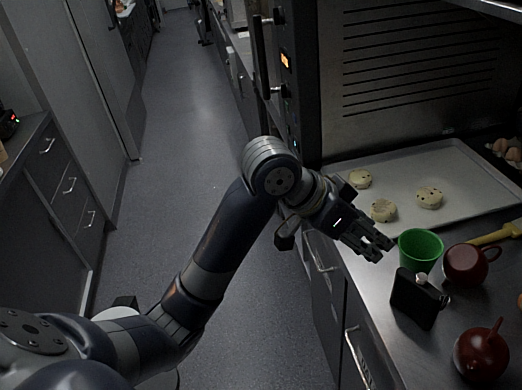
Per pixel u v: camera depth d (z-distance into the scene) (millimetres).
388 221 835
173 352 458
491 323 608
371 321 658
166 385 1382
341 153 1044
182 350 491
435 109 1013
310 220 473
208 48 5498
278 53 1021
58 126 1830
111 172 2517
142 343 379
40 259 1441
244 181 451
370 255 544
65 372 139
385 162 1027
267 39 1504
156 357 405
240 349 1582
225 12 2440
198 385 1473
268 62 1568
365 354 785
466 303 647
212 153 2955
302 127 963
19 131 1589
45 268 1463
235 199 438
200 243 481
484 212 796
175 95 4096
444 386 538
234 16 2395
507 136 1059
